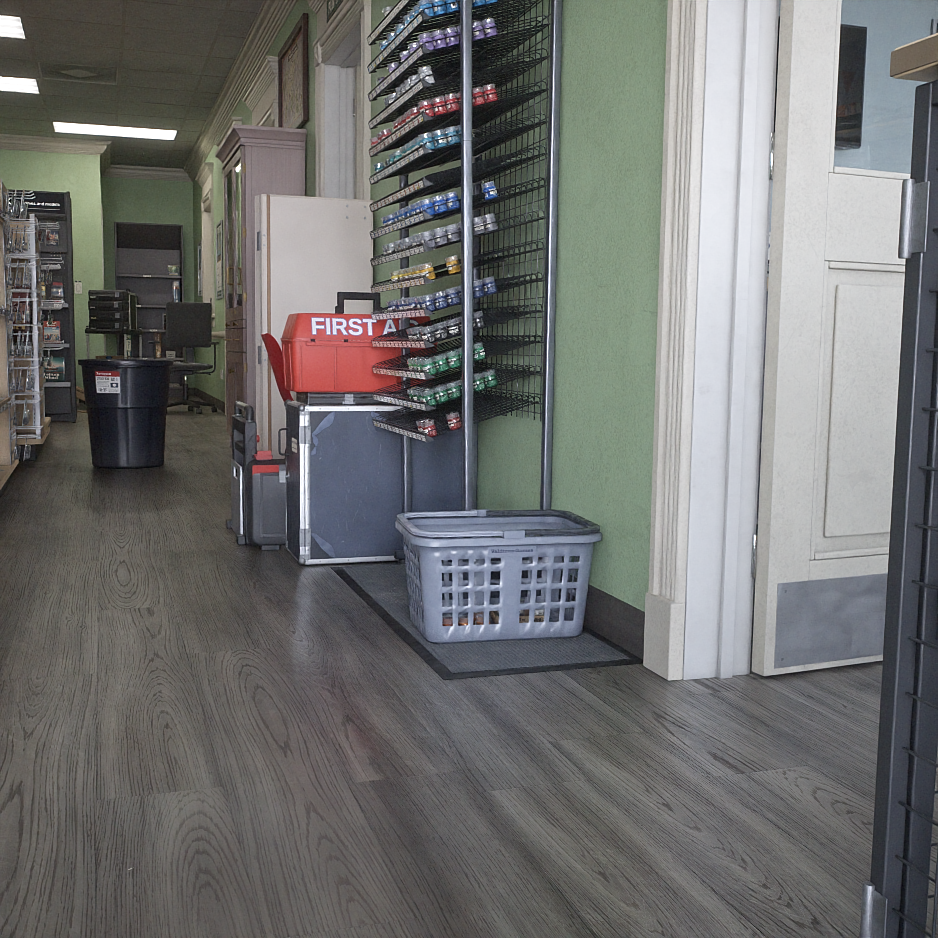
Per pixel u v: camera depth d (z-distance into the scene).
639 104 2.398
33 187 11.639
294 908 1.331
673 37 2.201
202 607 2.833
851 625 2.356
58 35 7.666
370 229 4.615
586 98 2.656
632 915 1.326
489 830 1.553
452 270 2.772
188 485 5.229
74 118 10.527
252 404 6.256
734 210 2.186
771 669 2.281
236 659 2.373
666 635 2.262
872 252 2.272
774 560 2.254
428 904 1.345
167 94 9.451
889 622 0.959
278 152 6.152
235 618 2.725
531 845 1.508
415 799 1.655
